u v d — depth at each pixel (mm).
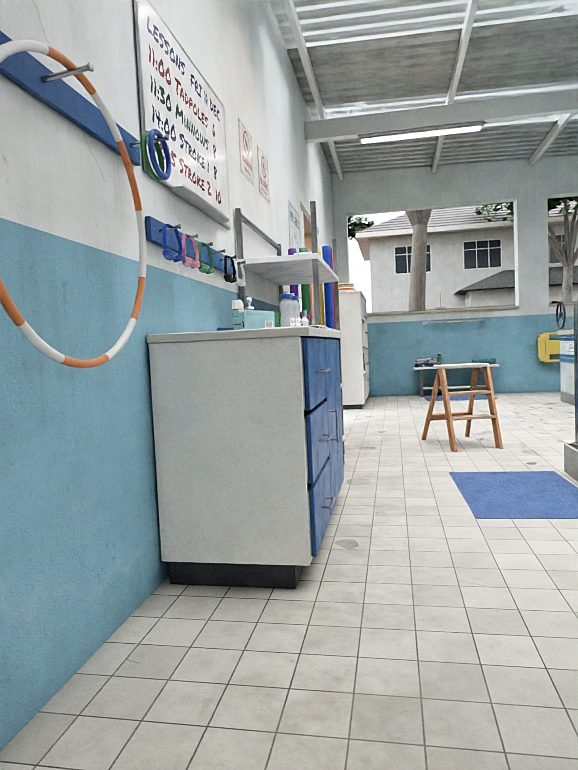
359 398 6826
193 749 1121
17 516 1214
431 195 8067
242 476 1847
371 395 8426
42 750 1137
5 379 1191
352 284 6854
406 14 4317
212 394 1846
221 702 1266
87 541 1484
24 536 1235
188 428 1870
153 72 1969
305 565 1828
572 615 1587
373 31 4535
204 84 2524
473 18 4205
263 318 2027
